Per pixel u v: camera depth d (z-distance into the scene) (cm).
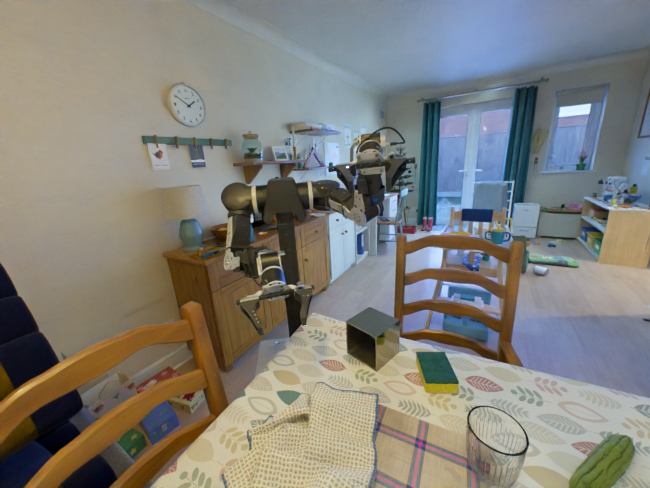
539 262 309.5
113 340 46.7
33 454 57.9
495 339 190.5
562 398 55.9
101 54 134.2
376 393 60.0
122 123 144.5
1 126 109.0
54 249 126.0
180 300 174.9
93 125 134.1
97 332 143.5
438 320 216.6
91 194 135.9
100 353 44.9
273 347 124.1
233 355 172.8
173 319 178.5
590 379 152.9
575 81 367.4
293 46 253.8
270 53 233.0
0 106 108.3
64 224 128.2
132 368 160.2
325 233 260.6
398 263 102.0
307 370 68.0
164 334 53.4
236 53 202.9
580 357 169.4
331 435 48.5
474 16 225.3
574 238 391.4
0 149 109.3
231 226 87.6
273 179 88.7
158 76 157.7
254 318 55.5
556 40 285.9
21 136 113.9
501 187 403.7
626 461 41.7
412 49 286.0
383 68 340.2
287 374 66.9
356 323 69.0
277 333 212.7
